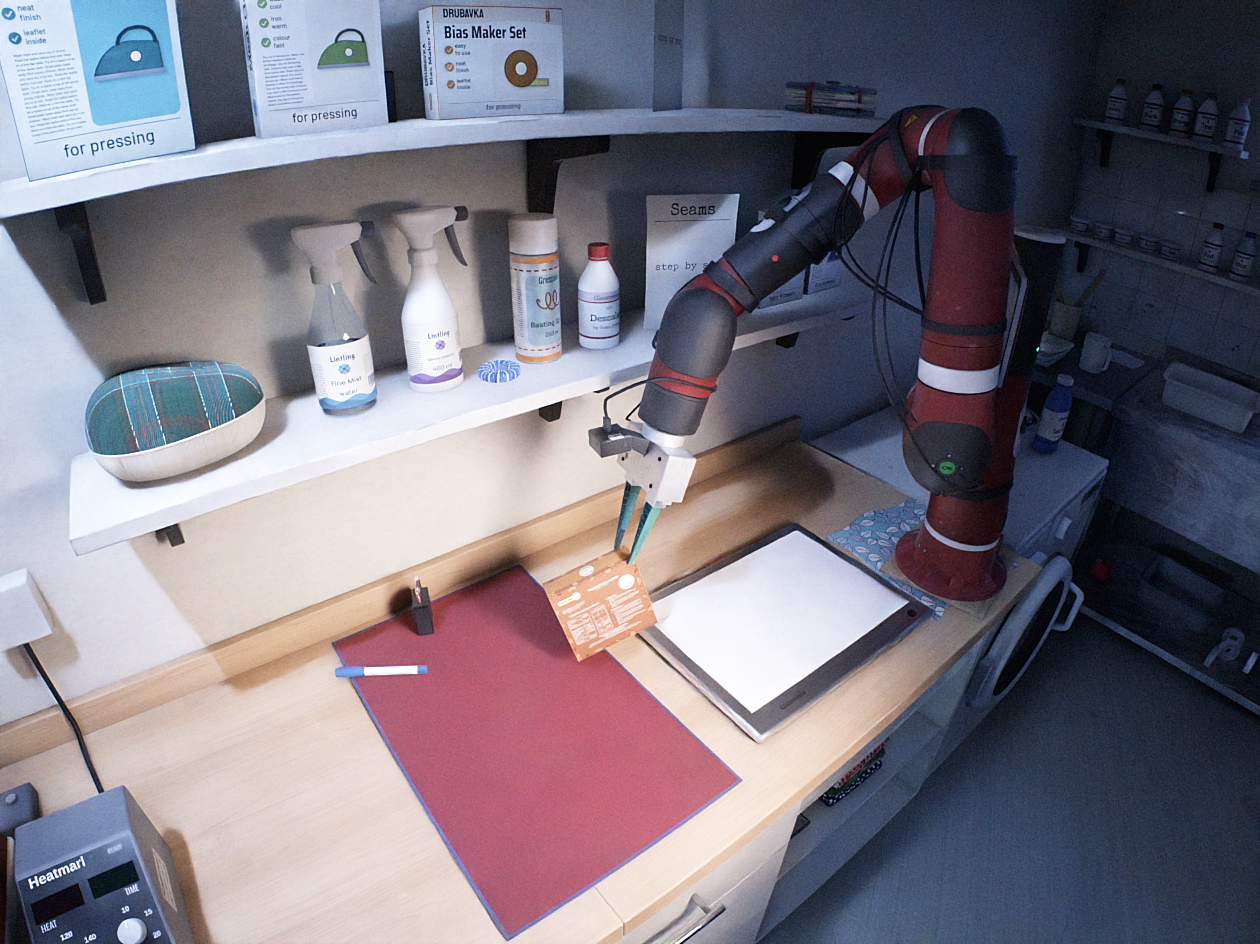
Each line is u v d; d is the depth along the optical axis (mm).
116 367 736
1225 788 1616
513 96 791
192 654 932
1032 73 1722
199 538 885
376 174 839
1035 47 1682
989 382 827
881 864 1555
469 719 928
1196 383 1857
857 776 1345
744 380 1463
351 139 616
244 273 790
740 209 1252
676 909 855
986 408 845
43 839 568
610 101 996
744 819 800
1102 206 2133
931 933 1387
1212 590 2010
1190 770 1688
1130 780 1690
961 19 1426
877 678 996
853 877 1530
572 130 755
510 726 920
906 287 1720
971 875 1505
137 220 687
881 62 1320
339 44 644
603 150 826
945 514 1121
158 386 651
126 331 728
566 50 918
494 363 935
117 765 816
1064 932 1342
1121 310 2197
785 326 1135
